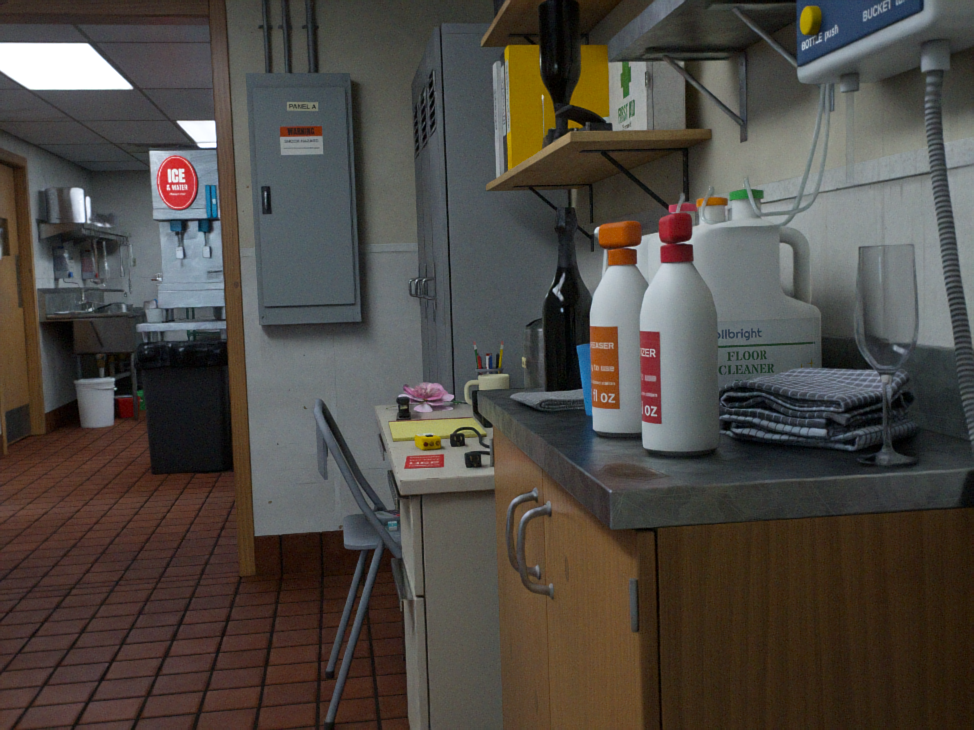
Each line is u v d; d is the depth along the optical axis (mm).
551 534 1412
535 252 3200
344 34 4008
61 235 9223
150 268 10647
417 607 1984
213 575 4124
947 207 1123
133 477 6324
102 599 3866
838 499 1026
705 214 1610
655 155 2276
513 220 3184
